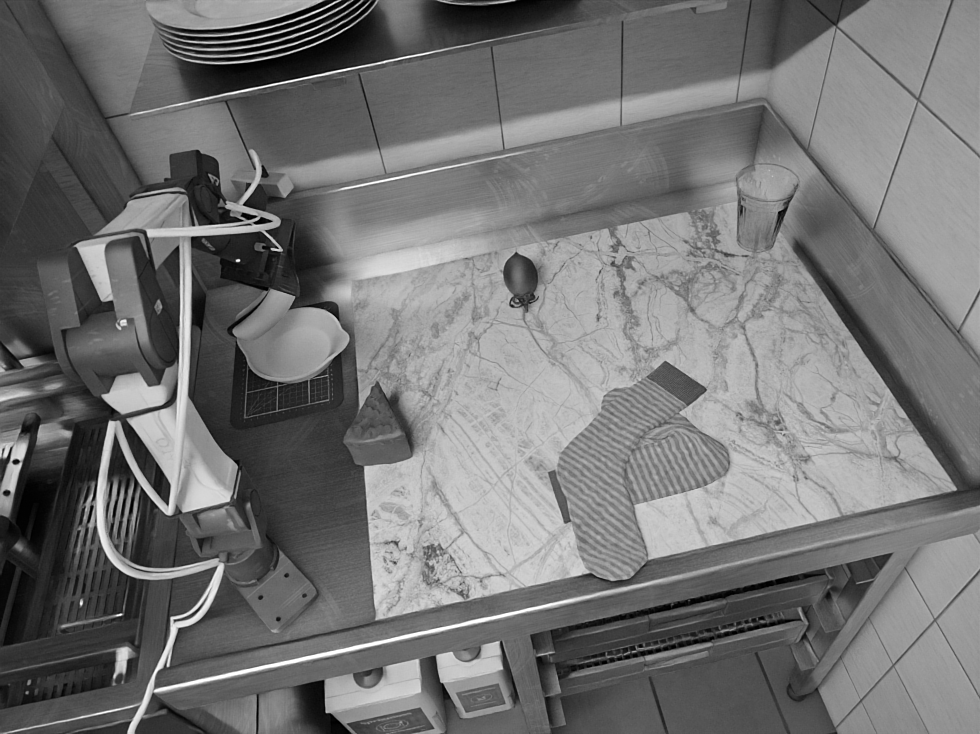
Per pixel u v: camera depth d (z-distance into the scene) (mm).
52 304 666
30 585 1312
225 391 1153
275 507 1004
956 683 1041
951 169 833
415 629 848
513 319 1178
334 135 1160
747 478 946
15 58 836
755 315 1123
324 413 1101
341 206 1235
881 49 911
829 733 1522
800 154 1143
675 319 1137
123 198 1075
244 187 1038
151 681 859
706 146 1274
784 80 1171
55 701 864
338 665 862
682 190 1337
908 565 1107
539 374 1099
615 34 1116
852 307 1087
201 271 1284
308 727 1364
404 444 997
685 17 1115
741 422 1002
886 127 936
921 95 857
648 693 1617
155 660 883
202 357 1208
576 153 1238
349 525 972
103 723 874
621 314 1158
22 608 1284
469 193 1261
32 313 1195
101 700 859
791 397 1019
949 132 823
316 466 1040
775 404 1014
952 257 864
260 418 1106
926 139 865
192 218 836
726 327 1115
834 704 1504
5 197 762
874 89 943
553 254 1267
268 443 1077
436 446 1037
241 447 1078
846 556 888
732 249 1223
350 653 844
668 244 1249
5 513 1120
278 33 783
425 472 1011
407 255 1313
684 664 1391
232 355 1203
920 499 900
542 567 901
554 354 1121
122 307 666
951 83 803
